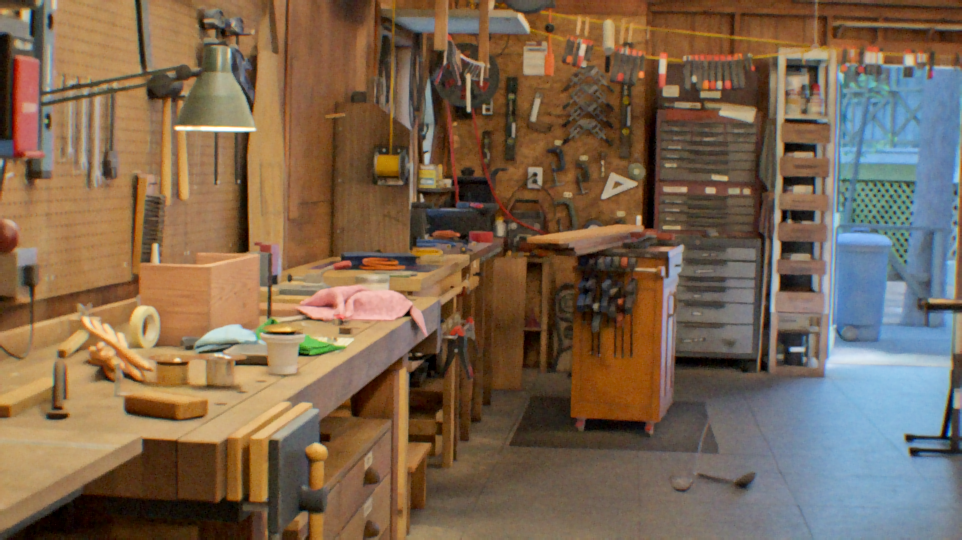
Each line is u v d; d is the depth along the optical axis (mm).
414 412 6294
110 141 3139
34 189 2766
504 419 7288
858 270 10958
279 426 1991
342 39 5806
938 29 9576
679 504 5471
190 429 1943
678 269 7258
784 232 8992
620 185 9090
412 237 5848
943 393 8412
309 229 5326
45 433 1611
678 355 9169
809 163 8907
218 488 1870
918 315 12268
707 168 9211
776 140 8990
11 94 1350
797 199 8927
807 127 8934
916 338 11358
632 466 6176
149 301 2822
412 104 7387
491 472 5998
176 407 2002
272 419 2077
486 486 5727
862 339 11060
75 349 2654
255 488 1904
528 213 8999
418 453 5125
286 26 4858
